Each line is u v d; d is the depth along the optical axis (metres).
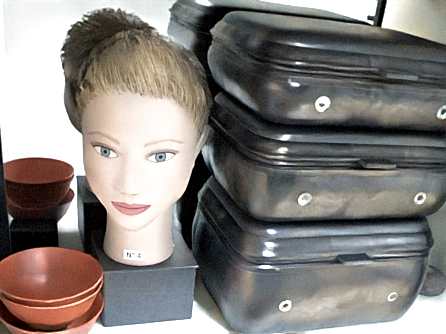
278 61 0.592
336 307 0.807
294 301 0.773
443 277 0.974
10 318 0.731
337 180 0.693
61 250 0.753
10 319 0.730
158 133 0.619
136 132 0.610
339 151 0.674
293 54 0.591
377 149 0.693
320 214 0.722
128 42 0.611
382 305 0.837
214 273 0.805
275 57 0.593
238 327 0.796
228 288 0.763
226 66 0.690
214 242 0.808
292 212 0.704
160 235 0.752
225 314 0.806
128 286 0.766
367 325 0.879
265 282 0.741
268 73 0.607
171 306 0.808
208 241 0.828
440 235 1.027
